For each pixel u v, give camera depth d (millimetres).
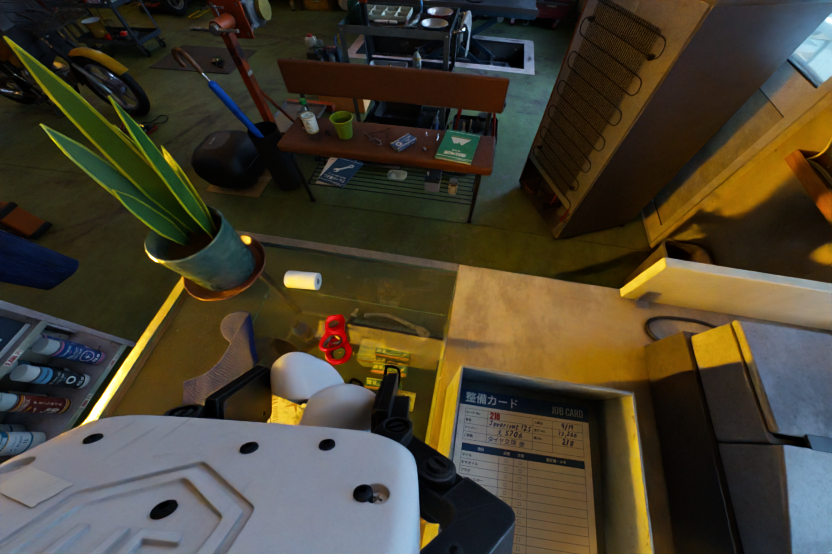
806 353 322
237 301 1508
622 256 1683
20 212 1618
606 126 1151
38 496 51
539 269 1630
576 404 333
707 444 345
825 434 279
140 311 1470
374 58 1922
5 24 1727
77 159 346
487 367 482
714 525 316
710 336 377
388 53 3509
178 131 2276
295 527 50
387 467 68
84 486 55
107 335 1221
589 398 327
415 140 1489
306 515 53
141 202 414
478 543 69
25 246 1059
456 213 1835
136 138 320
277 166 1741
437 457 95
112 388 454
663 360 444
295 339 994
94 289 1532
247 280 556
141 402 1246
